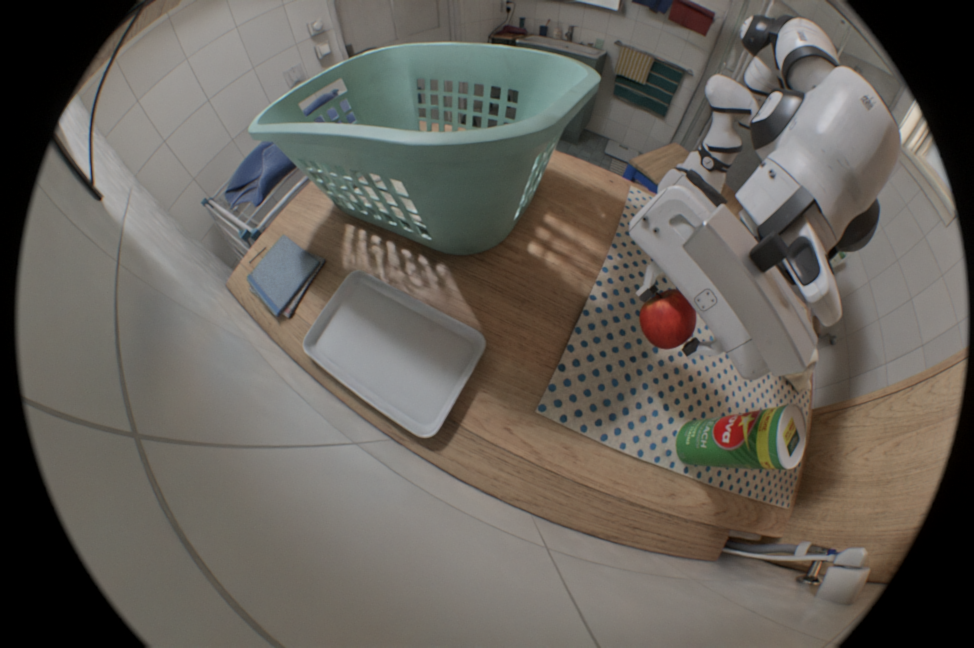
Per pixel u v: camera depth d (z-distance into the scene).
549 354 0.352
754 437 0.164
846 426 0.184
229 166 0.568
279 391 0.197
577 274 0.399
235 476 0.066
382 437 0.293
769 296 0.078
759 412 0.178
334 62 0.668
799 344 0.070
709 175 0.585
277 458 0.105
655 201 0.198
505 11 1.153
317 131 0.184
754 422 0.174
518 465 0.299
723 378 0.328
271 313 0.372
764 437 0.151
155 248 0.159
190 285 0.206
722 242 0.088
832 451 0.198
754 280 0.081
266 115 0.254
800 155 0.075
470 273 0.398
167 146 0.288
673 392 0.324
